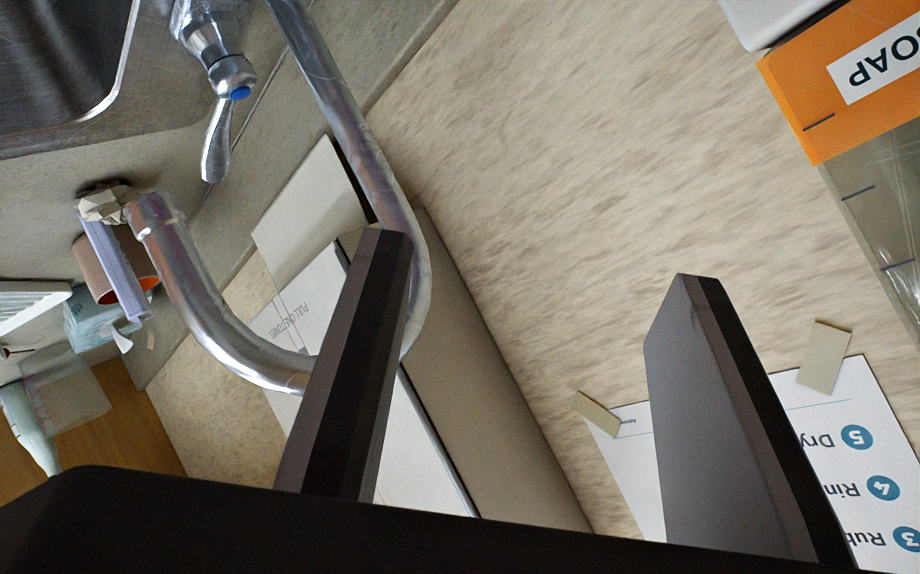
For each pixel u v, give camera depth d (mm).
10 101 516
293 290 575
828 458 376
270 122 666
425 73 508
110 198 659
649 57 373
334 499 54
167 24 477
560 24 407
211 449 1308
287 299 590
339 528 52
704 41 348
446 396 510
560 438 540
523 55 436
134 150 637
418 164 551
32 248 732
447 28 476
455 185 527
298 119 626
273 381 311
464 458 500
